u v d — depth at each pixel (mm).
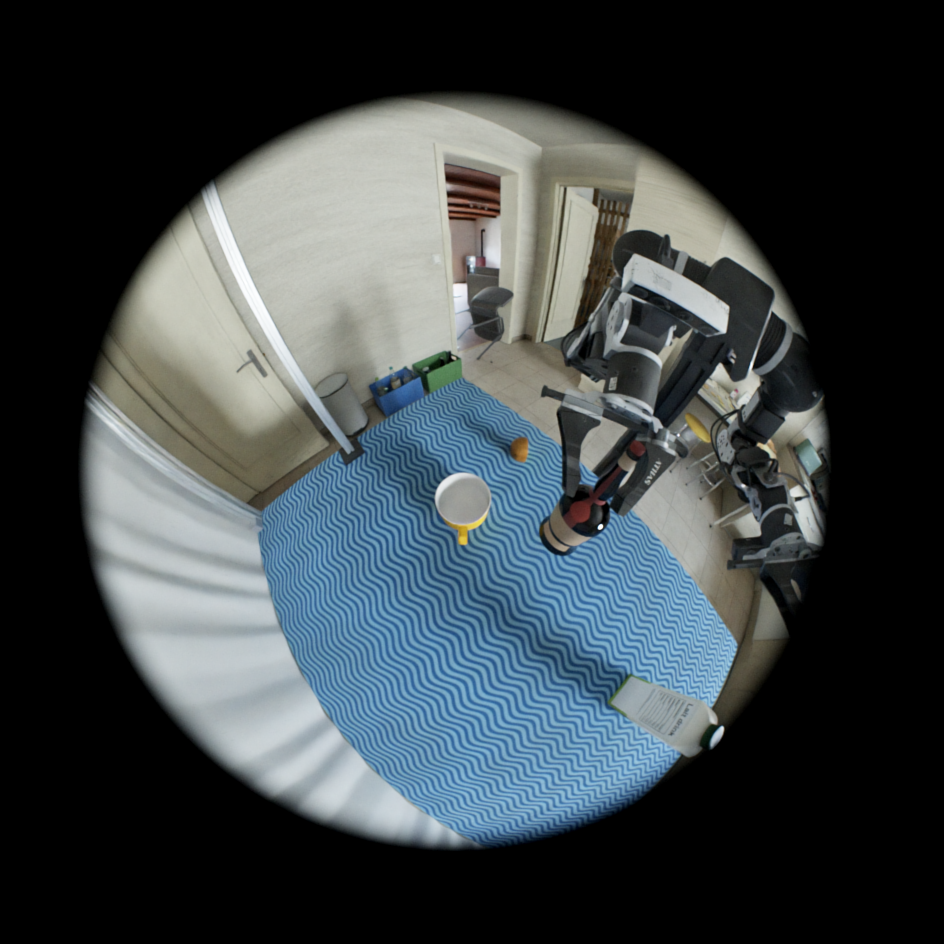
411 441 481
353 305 1033
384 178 400
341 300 955
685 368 178
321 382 1226
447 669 233
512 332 2183
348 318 1082
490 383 1803
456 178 1054
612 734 104
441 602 296
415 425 509
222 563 212
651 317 91
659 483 1130
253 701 84
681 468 1171
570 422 162
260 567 316
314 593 300
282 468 1344
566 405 161
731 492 833
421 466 441
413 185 508
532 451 443
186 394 490
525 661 229
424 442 476
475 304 3100
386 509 392
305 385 285
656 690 100
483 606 288
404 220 715
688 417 908
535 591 292
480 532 357
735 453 142
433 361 1825
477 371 1928
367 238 713
